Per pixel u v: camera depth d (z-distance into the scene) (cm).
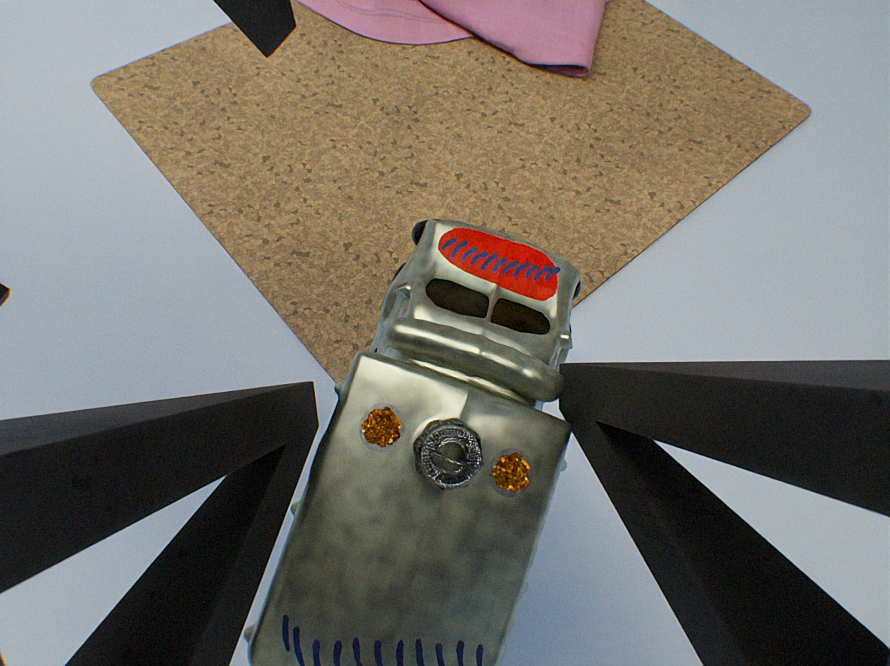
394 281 12.5
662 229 31.8
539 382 10.3
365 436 9.8
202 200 30.7
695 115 36.6
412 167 32.9
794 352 28.8
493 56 38.2
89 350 26.4
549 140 34.7
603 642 21.9
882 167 35.8
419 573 9.5
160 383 25.8
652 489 8.2
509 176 33.0
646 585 23.0
